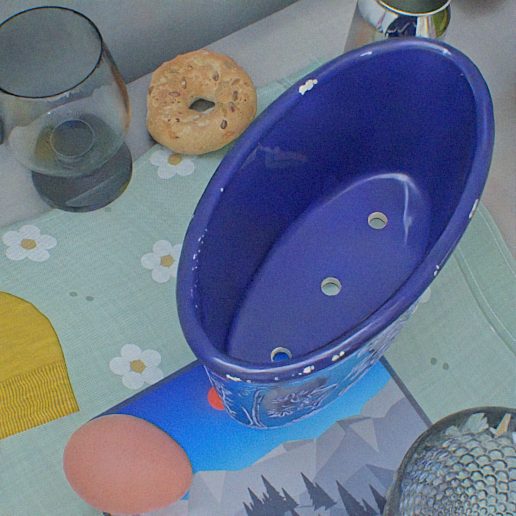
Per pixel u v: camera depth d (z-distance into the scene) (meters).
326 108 0.654
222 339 0.666
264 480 0.649
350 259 0.711
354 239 0.718
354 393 0.675
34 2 0.697
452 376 0.684
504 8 0.832
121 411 0.671
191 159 0.765
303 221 0.724
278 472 0.651
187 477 0.615
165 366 0.689
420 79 0.661
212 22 0.822
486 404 0.675
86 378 0.686
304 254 0.713
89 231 0.737
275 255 0.713
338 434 0.662
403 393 0.675
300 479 0.649
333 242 0.717
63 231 0.737
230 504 0.642
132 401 0.674
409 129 0.703
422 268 0.565
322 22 0.827
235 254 0.653
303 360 0.540
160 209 0.745
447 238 0.573
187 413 0.670
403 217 0.726
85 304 0.711
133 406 0.672
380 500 0.642
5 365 0.687
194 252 0.571
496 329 0.700
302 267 0.708
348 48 0.732
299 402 0.612
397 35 0.687
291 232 0.720
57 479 0.654
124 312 0.708
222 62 0.773
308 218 0.726
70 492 0.650
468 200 0.584
